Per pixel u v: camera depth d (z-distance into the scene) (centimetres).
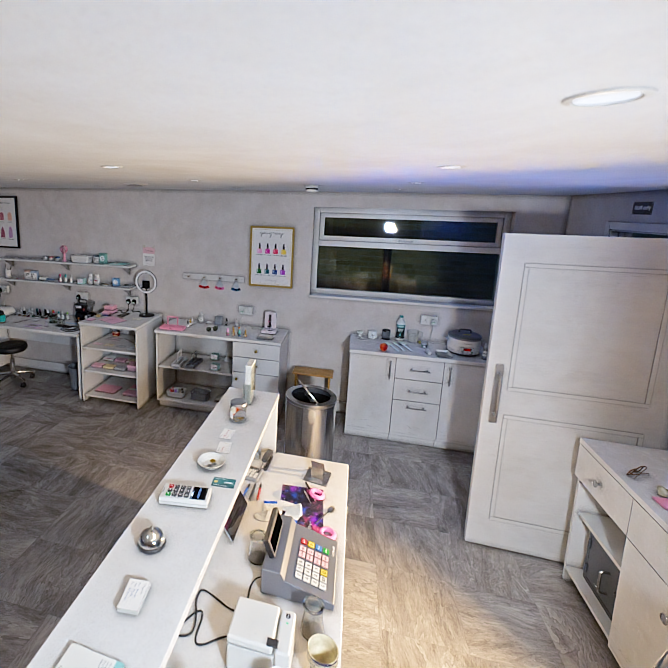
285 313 459.5
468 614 234.2
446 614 233.7
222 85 55.8
